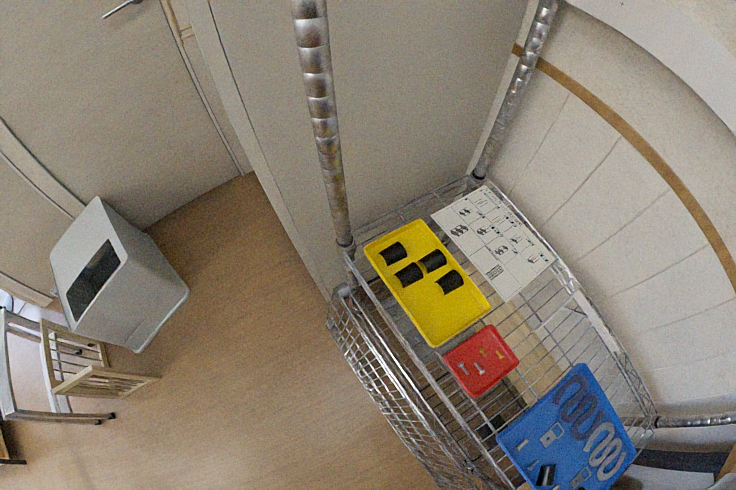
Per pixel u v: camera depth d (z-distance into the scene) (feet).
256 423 2.733
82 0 0.834
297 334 3.230
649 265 1.114
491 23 0.981
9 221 1.721
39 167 1.753
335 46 0.813
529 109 1.384
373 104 1.151
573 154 1.292
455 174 2.176
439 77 1.184
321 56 0.600
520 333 2.521
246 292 3.440
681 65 0.462
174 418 2.646
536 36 0.875
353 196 1.694
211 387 2.883
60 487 1.478
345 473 2.513
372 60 0.939
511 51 1.210
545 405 1.212
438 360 3.116
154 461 2.312
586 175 1.283
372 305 3.403
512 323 2.572
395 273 1.517
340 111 1.095
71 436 2.137
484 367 1.320
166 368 2.931
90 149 2.236
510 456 1.059
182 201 3.933
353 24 0.761
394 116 1.284
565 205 1.528
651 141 0.836
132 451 2.312
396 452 2.638
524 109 1.416
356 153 1.380
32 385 2.328
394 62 0.994
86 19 1.051
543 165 1.530
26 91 1.033
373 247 1.602
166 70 2.212
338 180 1.085
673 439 1.036
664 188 0.874
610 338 1.299
